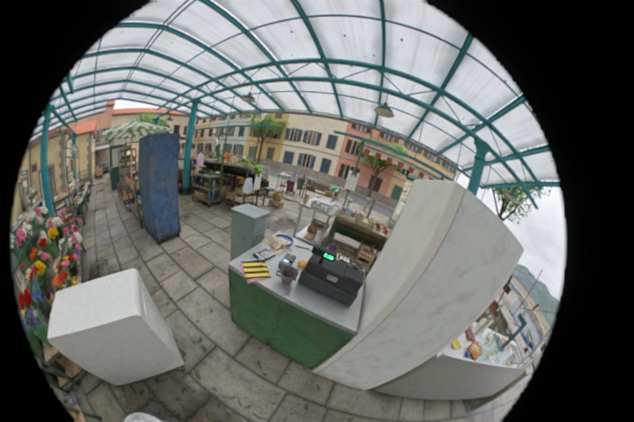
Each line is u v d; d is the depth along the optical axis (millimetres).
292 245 1328
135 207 2615
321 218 4887
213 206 3950
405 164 2590
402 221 797
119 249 1673
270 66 1868
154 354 622
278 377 1055
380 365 731
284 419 712
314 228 3375
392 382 746
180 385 727
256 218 1215
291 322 901
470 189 1229
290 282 904
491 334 474
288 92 3144
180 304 1418
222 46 1213
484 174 1719
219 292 1737
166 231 2162
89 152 3212
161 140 1406
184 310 1376
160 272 1676
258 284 895
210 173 3633
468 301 360
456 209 324
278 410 780
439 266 416
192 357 993
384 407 758
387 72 1154
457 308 399
